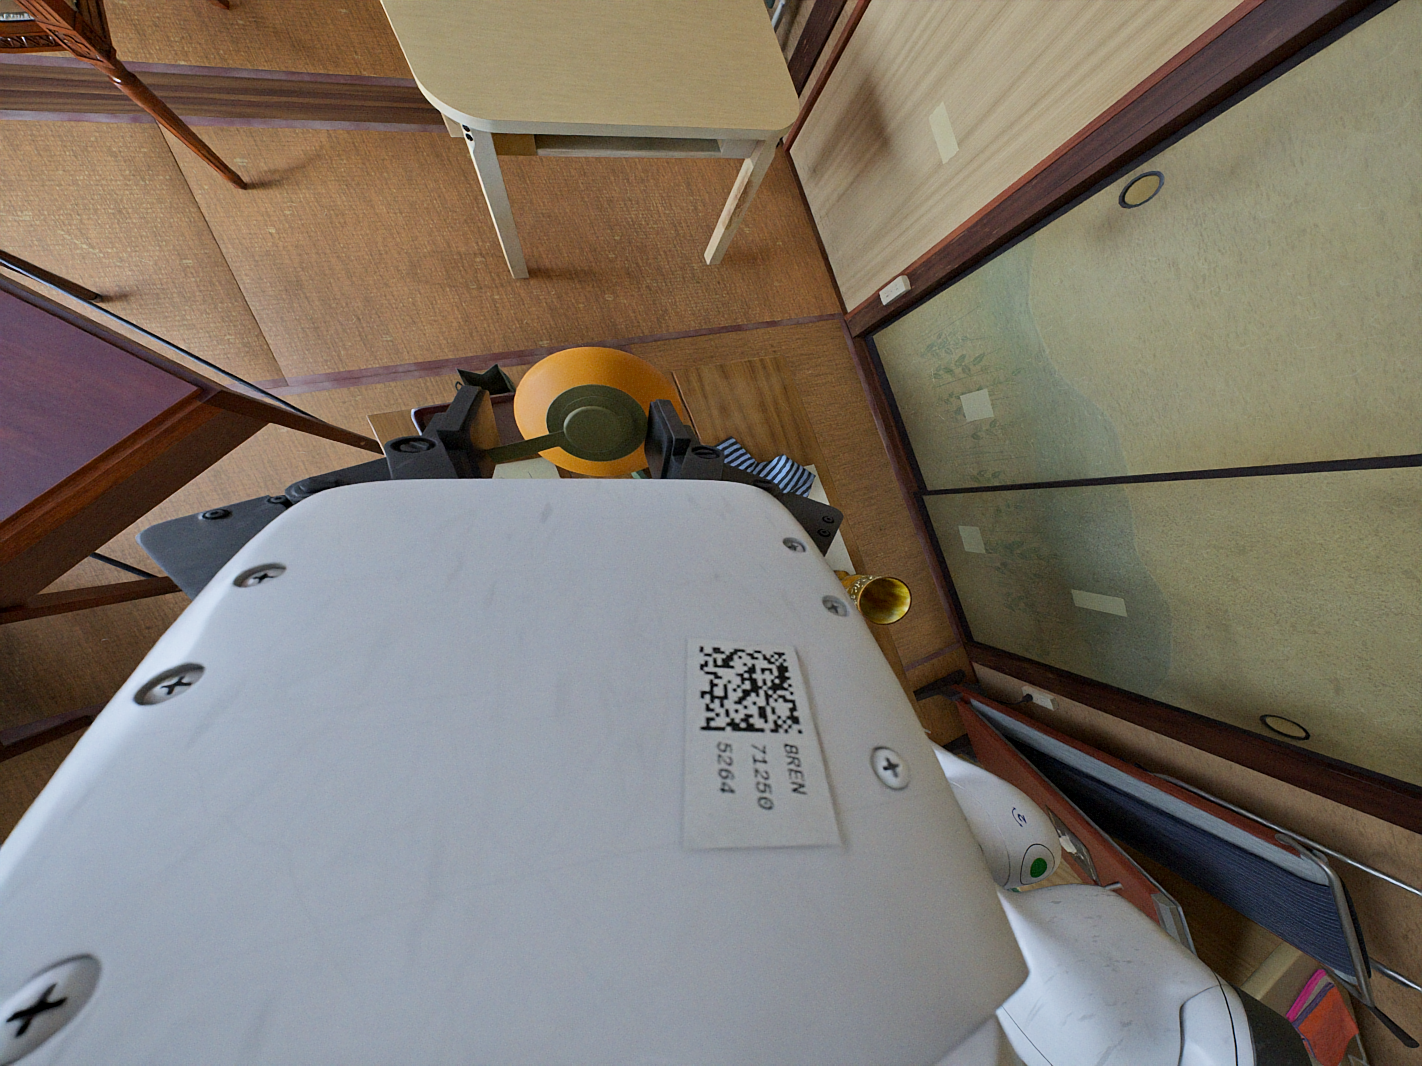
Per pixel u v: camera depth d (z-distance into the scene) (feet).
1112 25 2.328
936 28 3.065
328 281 3.460
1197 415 2.736
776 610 0.207
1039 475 3.822
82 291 2.916
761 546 0.253
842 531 2.234
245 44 3.336
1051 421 3.548
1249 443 2.578
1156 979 0.813
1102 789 3.546
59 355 1.666
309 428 2.466
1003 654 4.913
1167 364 2.767
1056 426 3.528
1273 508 2.523
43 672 2.906
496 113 2.315
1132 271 2.741
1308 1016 2.782
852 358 5.003
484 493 0.254
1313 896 2.535
